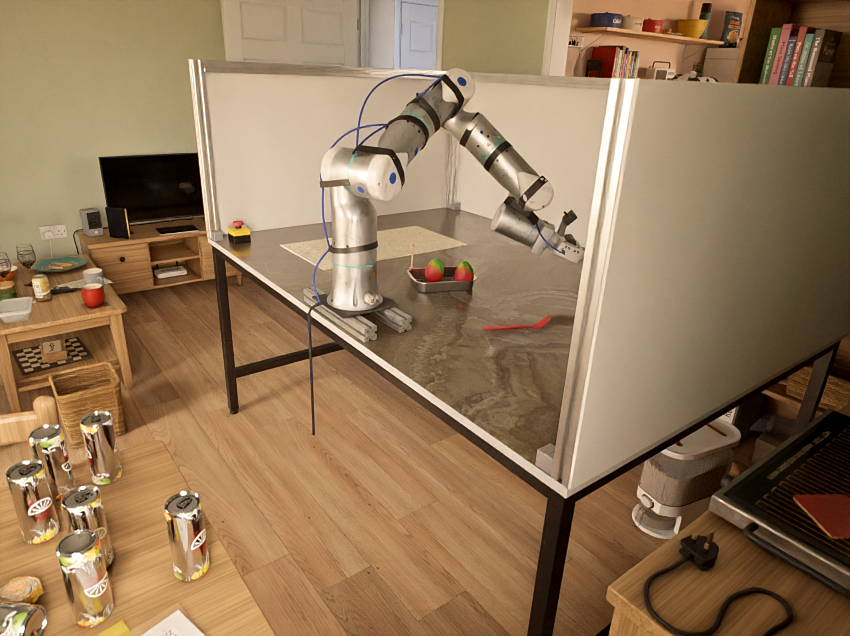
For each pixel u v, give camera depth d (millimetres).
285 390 2926
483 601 1807
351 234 1559
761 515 938
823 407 2115
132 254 3693
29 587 869
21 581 880
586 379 945
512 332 1646
